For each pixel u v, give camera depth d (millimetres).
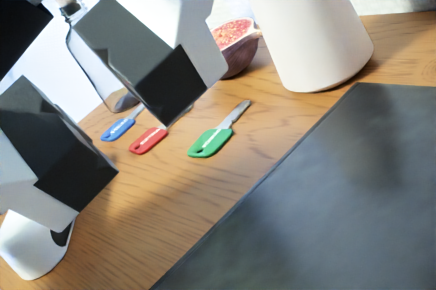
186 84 91
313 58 300
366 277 181
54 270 303
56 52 878
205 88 95
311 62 301
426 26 319
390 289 172
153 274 257
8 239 295
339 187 226
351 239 199
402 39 321
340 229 206
